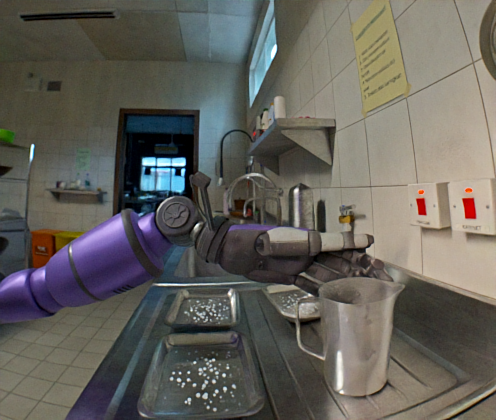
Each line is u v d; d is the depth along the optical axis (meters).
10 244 2.317
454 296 0.391
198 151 3.633
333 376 0.311
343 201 0.907
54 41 3.057
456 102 0.455
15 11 2.350
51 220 3.024
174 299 0.624
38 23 2.636
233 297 0.683
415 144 0.568
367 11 0.764
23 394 0.793
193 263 1.325
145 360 0.377
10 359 1.032
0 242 1.649
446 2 0.468
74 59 3.592
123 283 0.402
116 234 0.419
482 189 0.356
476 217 0.361
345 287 0.421
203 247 0.444
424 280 0.475
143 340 0.439
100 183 3.288
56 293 0.362
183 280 0.822
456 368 0.292
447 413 0.206
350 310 0.318
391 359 0.365
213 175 3.600
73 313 1.895
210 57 3.845
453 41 0.458
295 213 1.014
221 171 2.506
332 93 1.027
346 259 0.481
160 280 0.807
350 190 0.862
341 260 0.477
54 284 0.365
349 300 0.413
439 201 0.452
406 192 0.589
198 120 3.739
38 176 3.126
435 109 0.510
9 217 1.681
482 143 0.395
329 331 0.332
